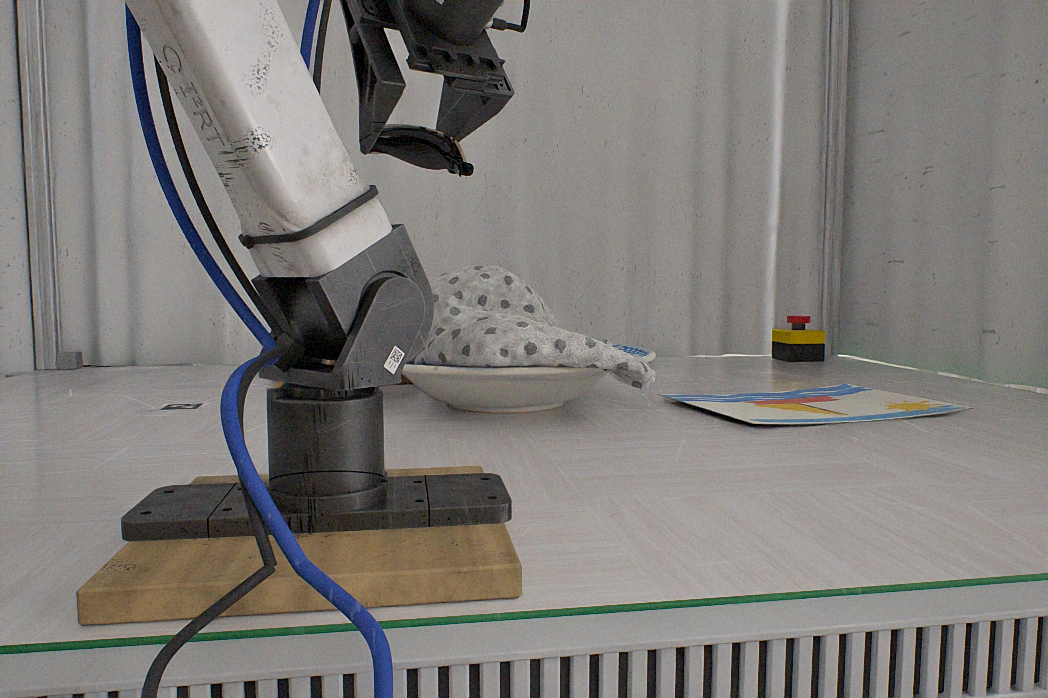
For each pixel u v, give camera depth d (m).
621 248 1.411
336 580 0.342
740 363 1.335
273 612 0.339
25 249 1.222
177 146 0.433
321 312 0.406
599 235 1.416
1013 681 0.358
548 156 1.384
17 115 1.203
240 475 0.324
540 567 0.396
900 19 1.287
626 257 1.414
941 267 1.206
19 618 0.335
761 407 0.870
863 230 1.414
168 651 0.277
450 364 0.753
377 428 0.421
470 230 1.376
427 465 0.612
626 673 0.326
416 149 0.603
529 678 0.317
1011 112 1.051
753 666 0.332
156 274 1.296
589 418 0.815
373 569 0.349
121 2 1.259
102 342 1.294
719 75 1.425
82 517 0.478
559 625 0.337
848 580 0.379
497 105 0.601
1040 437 0.716
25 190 1.222
